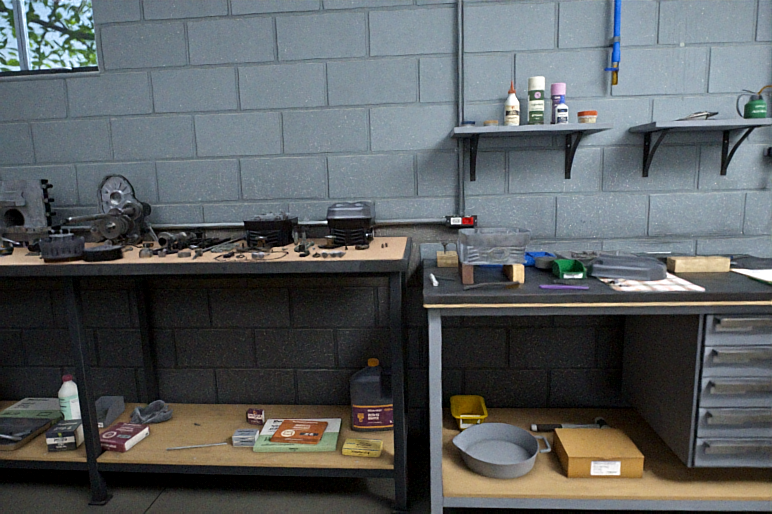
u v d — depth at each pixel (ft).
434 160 7.113
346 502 6.400
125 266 5.563
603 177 6.983
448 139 7.056
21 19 7.419
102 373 8.036
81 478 7.043
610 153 6.923
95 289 7.823
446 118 7.014
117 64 7.225
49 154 7.517
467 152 7.057
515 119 6.458
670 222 7.011
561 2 6.658
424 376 7.642
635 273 5.429
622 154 6.913
